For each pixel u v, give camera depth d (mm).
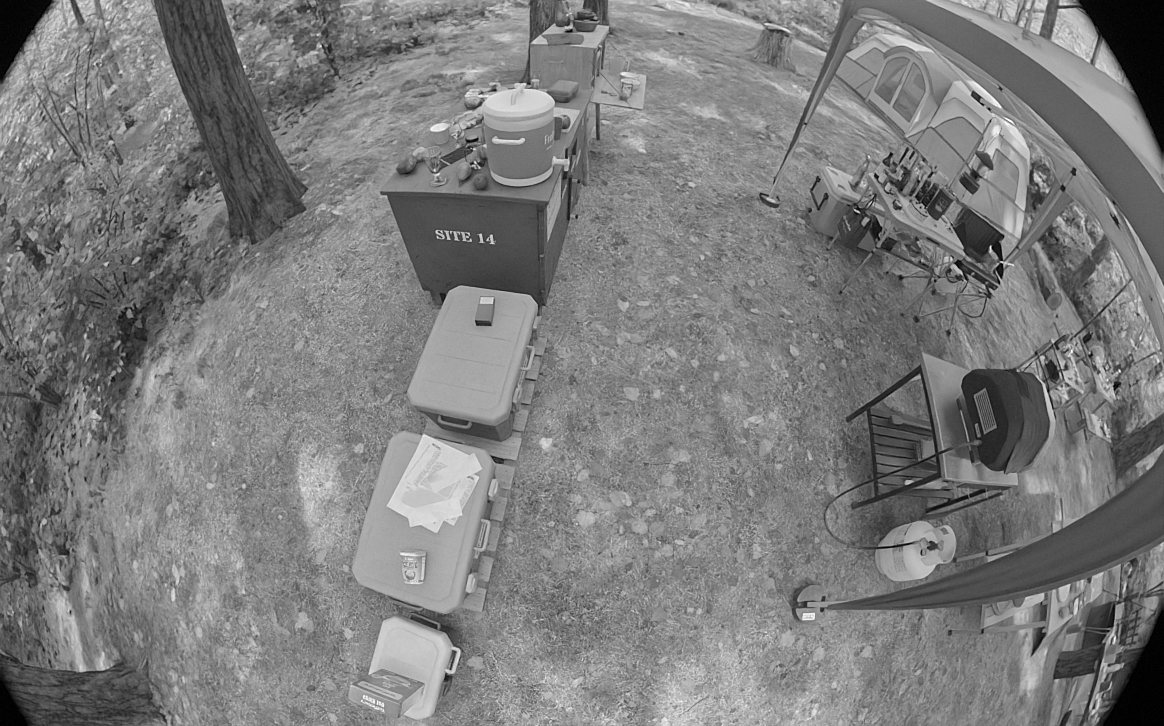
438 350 1521
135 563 1280
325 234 2513
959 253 1630
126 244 1342
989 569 531
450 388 1448
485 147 1462
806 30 7656
